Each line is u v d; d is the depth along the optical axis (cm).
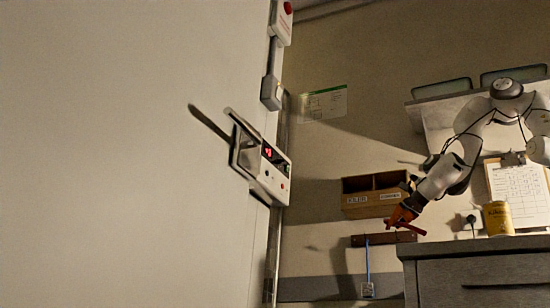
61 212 64.5
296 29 286.9
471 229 185.4
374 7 269.0
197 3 107.3
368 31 261.7
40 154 63.0
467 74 222.1
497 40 224.6
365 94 240.9
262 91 145.3
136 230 77.3
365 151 224.1
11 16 62.3
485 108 172.5
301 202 224.7
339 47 264.7
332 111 244.1
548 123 152.4
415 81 232.2
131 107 81.1
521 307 116.9
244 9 130.3
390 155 217.6
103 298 68.8
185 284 86.8
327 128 240.1
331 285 197.9
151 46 89.0
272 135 149.4
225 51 116.0
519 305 117.3
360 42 260.1
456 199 194.8
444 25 242.0
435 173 155.8
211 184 100.4
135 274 75.5
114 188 74.3
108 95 76.4
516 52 217.2
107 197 72.7
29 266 58.9
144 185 80.9
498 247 123.1
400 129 222.2
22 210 59.2
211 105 105.7
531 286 118.3
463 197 194.0
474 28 233.5
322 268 203.8
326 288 198.2
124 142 78.1
